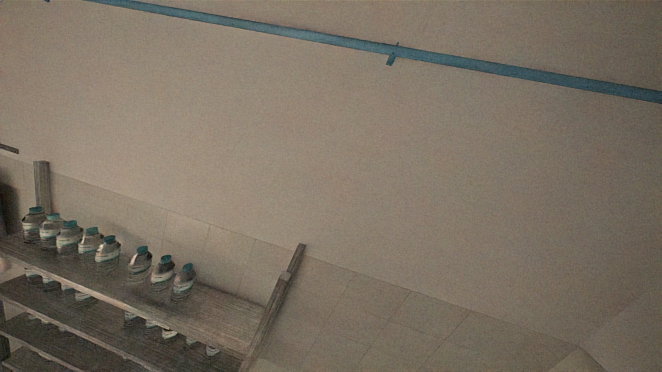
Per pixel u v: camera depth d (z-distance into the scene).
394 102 0.496
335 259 0.640
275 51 0.522
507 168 0.482
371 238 0.597
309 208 0.614
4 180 0.875
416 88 0.479
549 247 0.506
